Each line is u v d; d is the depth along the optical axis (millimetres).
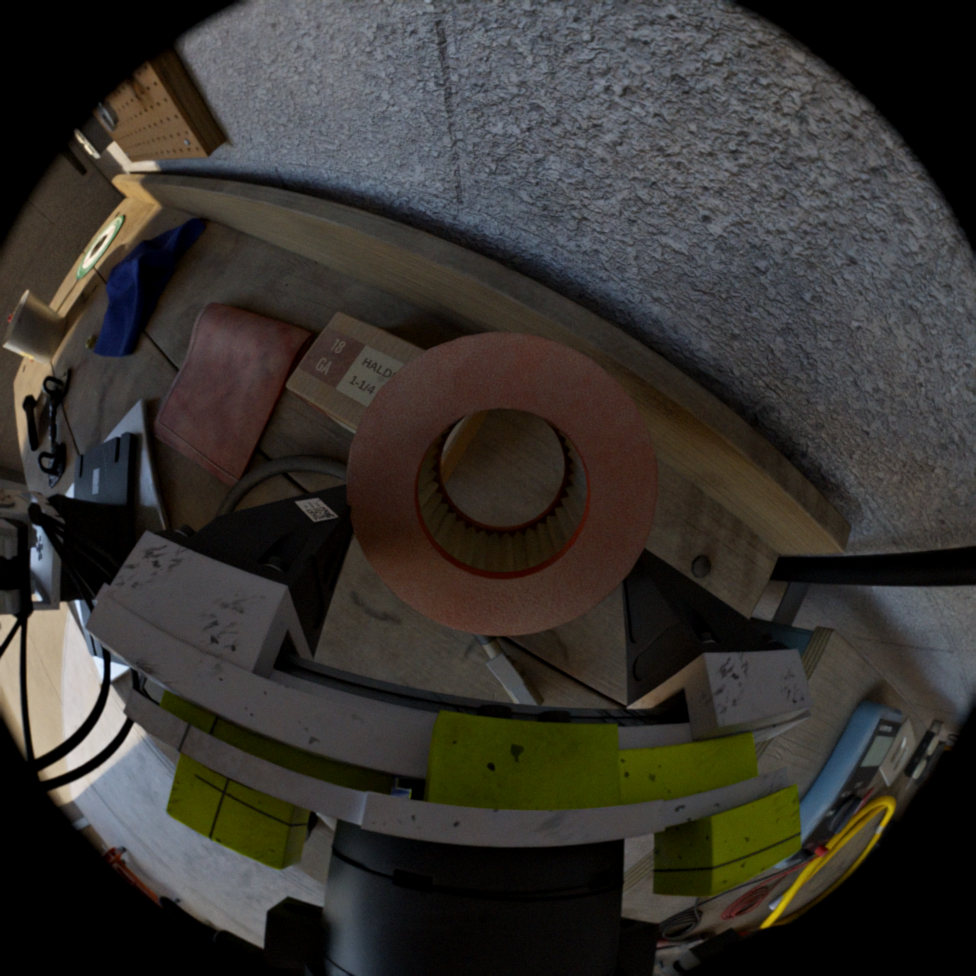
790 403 157
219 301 273
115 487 226
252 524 87
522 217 171
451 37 73
